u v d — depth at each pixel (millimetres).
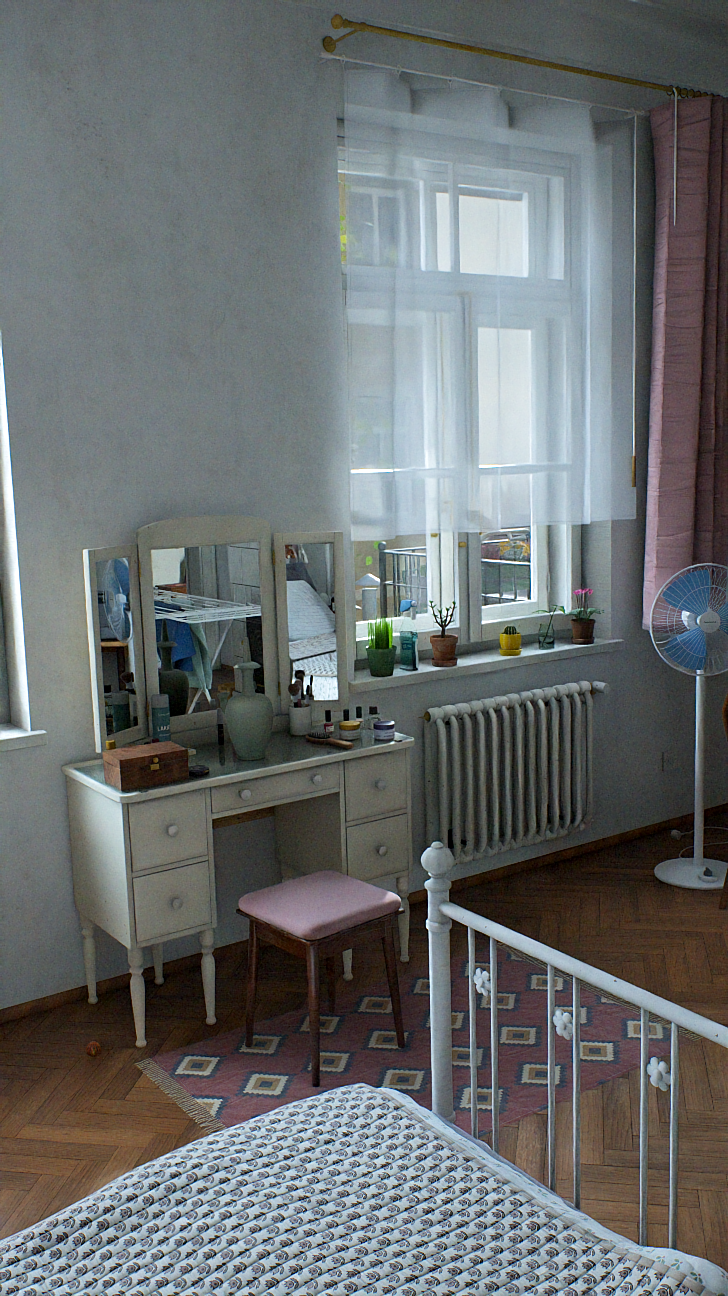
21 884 3655
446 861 2175
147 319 3676
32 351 3490
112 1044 3501
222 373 3838
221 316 3813
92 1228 1773
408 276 4395
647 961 3950
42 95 3423
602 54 4565
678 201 4571
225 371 3843
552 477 4571
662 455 4719
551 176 4733
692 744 5324
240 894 4097
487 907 4450
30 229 3447
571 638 4879
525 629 4852
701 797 4646
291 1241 1708
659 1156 2876
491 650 4781
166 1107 3156
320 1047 3435
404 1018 3594
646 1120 1838
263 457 3955
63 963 3761
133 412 3684
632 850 5054
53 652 3628
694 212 4552
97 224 3555
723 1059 3315
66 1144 3000
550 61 4440
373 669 4304
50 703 3641
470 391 4535
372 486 4087
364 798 3795
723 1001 3655
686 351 4632
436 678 4411
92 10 3475
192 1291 1636
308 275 3972
